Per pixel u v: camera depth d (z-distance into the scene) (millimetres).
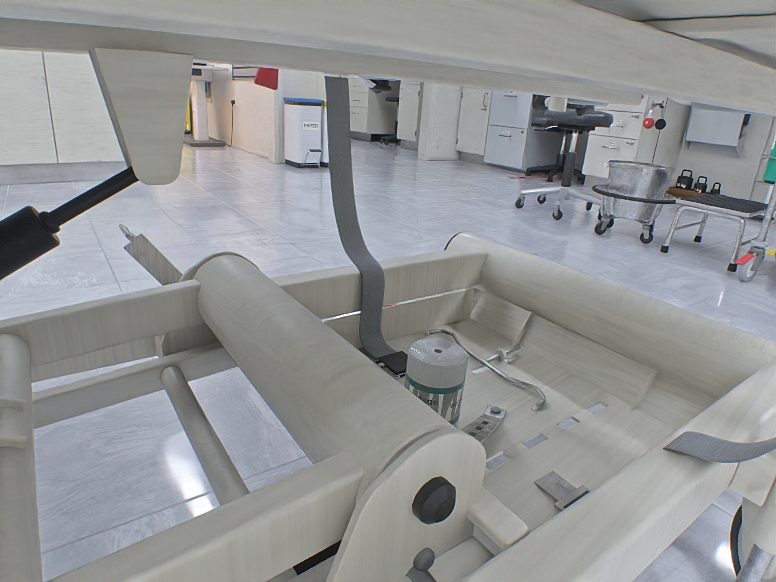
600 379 658
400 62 475
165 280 575
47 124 2477
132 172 355
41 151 2501
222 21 169
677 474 332
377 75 467
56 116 2488
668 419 585
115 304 438
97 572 196
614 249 2048
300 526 240
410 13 210
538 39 259
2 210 2011
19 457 270
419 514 255
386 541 257
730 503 708
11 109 2366
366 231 2047
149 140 342
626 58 309
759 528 386
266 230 1962
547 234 2212
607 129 3517
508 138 4272
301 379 320
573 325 697
